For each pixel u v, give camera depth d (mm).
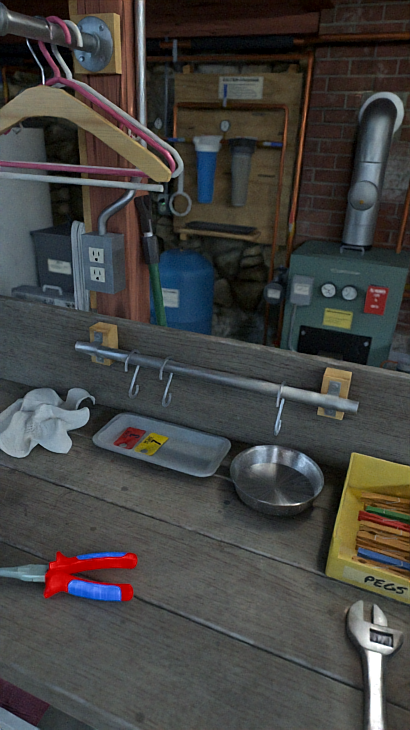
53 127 3012
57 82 760
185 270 2528
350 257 2188
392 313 2147
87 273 979
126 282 1008
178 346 870
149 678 505
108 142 724
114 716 471
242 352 824
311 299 2264
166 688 496
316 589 613
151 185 727
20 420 910
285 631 559
